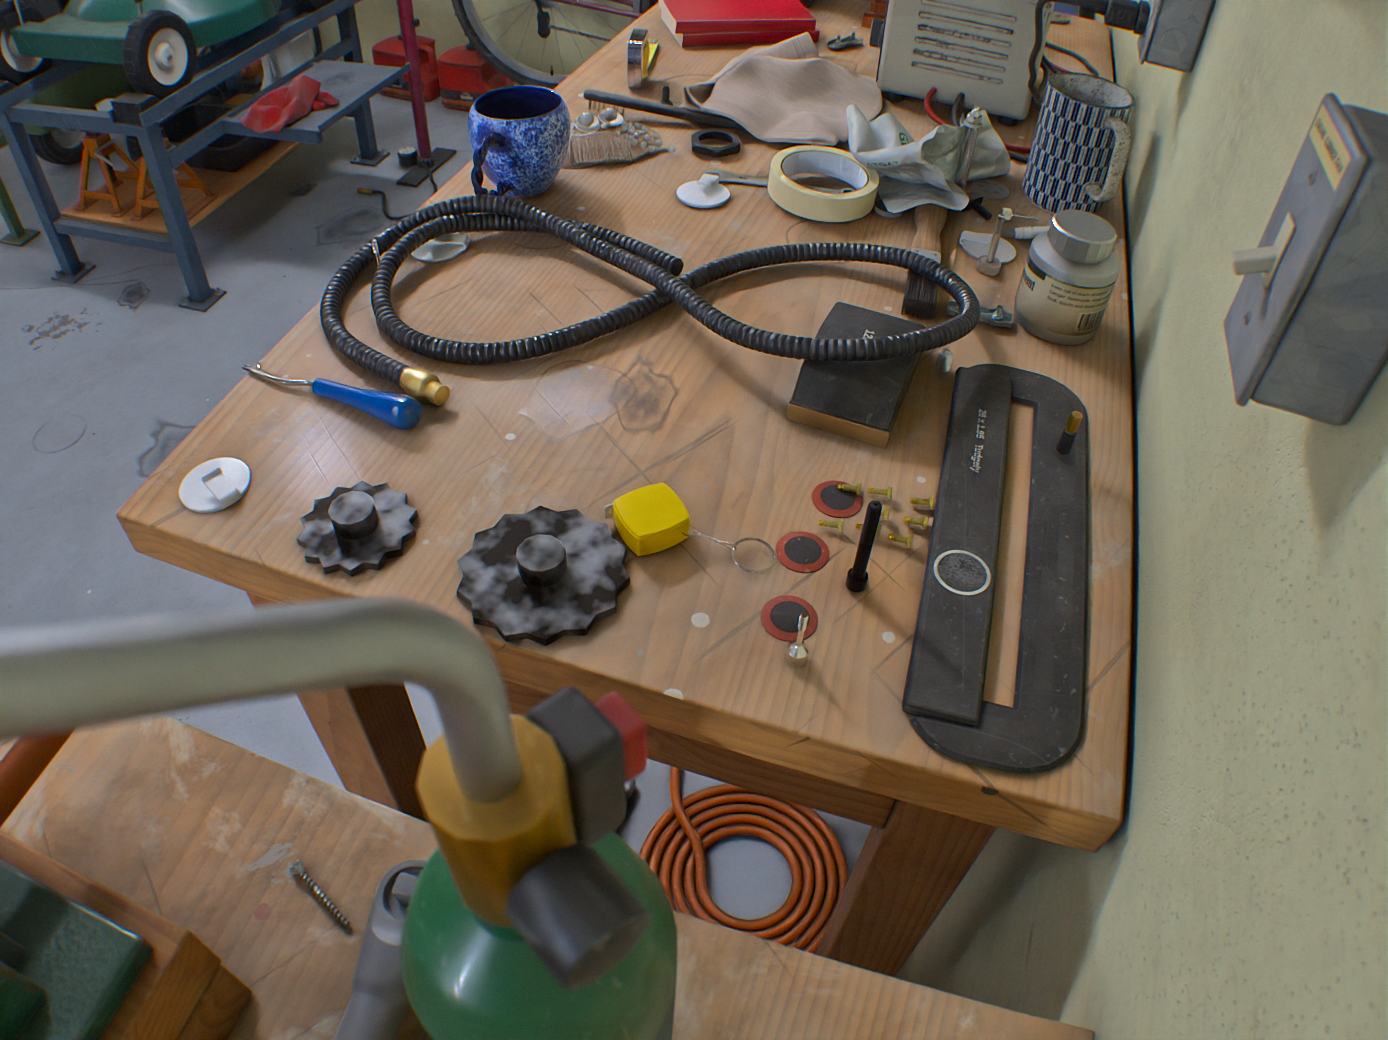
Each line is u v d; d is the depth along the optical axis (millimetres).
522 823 168
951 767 474
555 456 616
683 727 517
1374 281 282
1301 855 279
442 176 2708
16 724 89
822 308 738
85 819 452
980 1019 407
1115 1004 397
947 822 579
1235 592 403
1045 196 857
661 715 515
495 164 797
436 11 3067
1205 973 320
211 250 2429
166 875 436
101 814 454
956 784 473
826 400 630
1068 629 530
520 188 823
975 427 637
